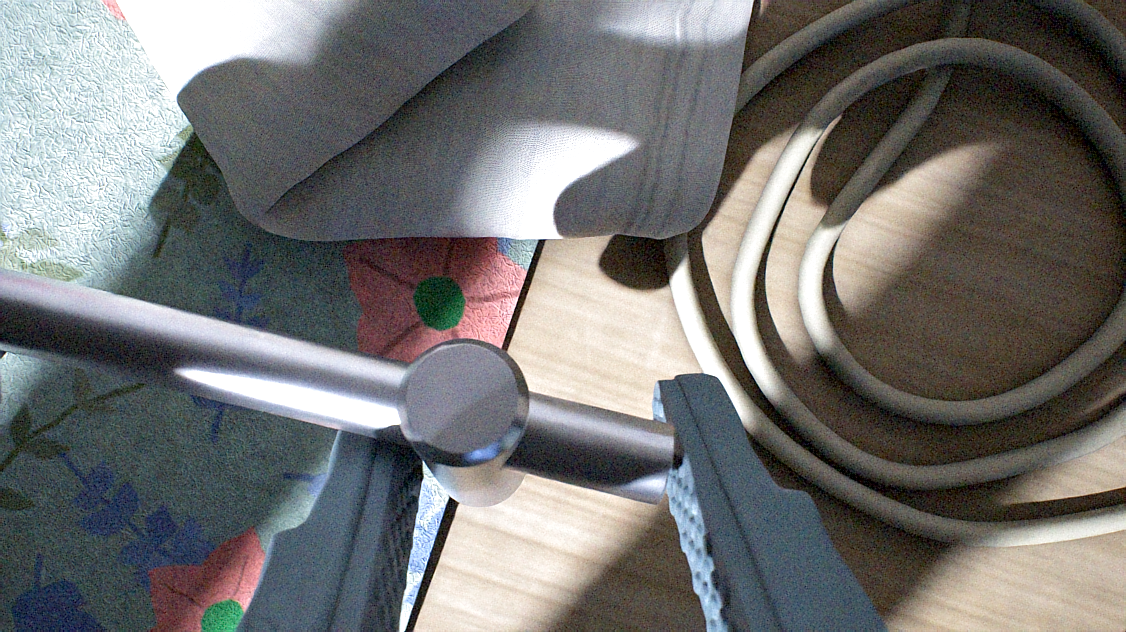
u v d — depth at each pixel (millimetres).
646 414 191
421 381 103
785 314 193
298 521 184
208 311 184
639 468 107
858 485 188
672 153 175
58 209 183
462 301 186
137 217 184
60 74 183
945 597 194
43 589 183
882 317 194
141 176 184
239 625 86
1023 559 194
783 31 193
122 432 183
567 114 176
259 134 162
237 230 184
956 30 189
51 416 183
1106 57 192
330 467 114
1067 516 191
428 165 172
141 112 184
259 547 184
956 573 194
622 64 180
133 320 111
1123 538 195
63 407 183
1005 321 195
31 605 183
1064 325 195
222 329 112
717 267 192
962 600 194
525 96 176
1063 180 195
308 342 113
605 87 179
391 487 108
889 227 194
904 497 193
